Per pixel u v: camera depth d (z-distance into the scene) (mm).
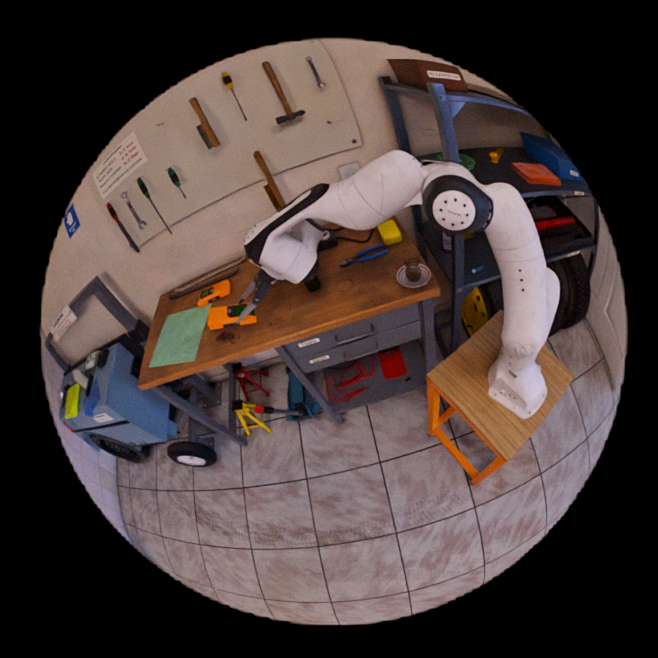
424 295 893
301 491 1433
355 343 1042
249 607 943
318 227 711
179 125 745
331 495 1381
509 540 912
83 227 905
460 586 820
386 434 1502
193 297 1236
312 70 661
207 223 1138
